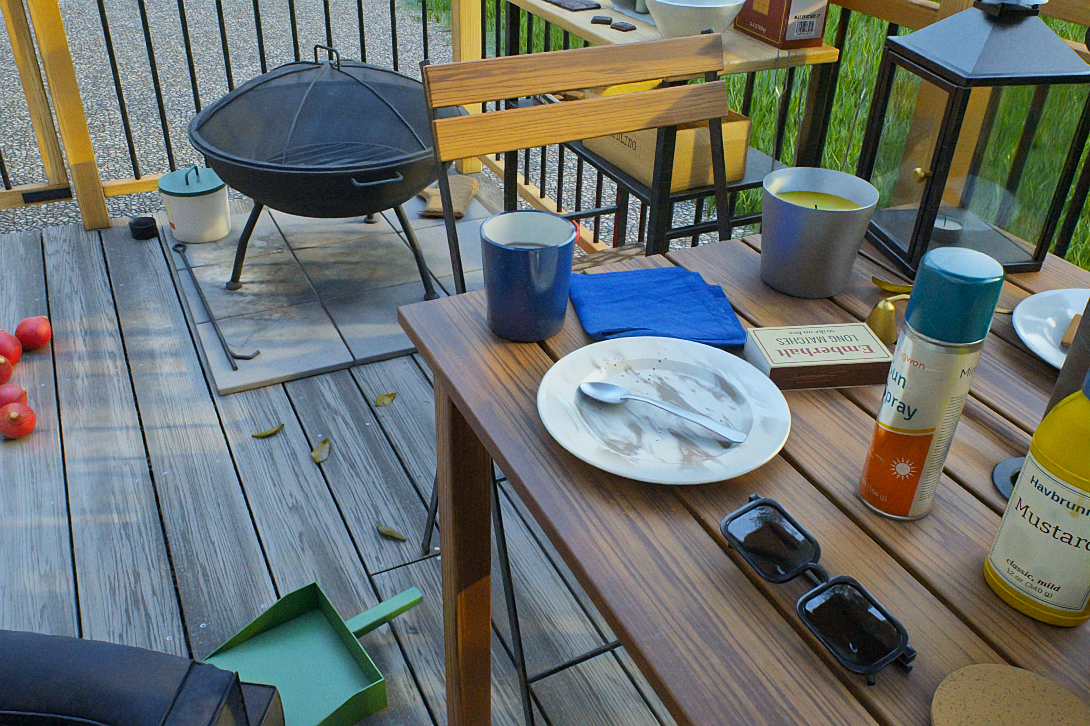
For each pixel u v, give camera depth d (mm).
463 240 2638
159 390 2021
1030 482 562
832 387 802
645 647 563
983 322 579
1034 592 579
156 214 2776
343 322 2243
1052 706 523
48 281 2415
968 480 704
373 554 1627
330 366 2089
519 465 704
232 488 1761
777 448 699
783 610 595
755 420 738
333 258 2523
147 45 2523
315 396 2019
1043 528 559
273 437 1894
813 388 800
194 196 2490
